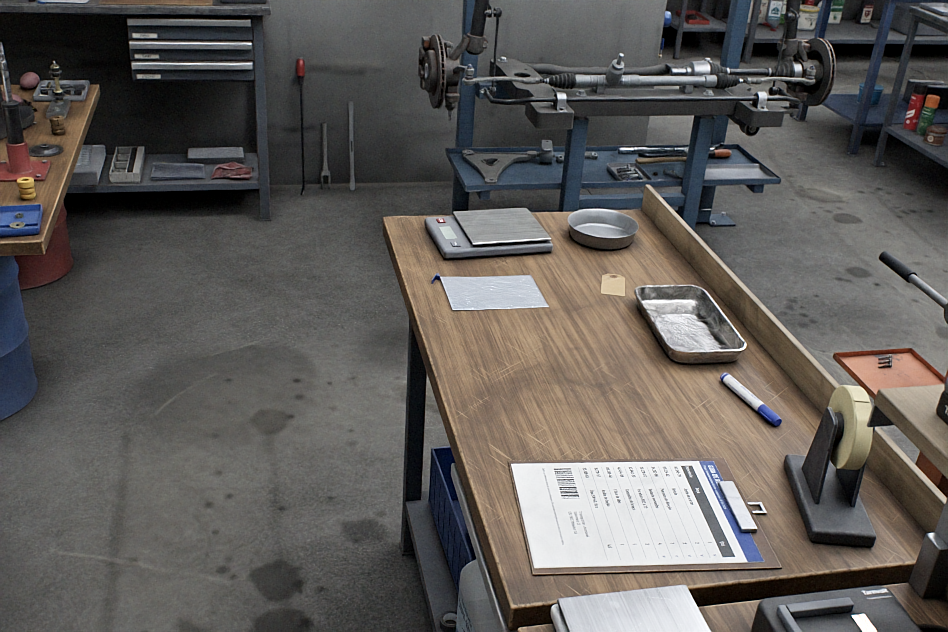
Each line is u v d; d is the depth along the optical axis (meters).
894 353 2.611
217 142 4.496
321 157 4.628
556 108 3.458
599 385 1.638
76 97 3.583
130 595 2.389
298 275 3.874
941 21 4.783
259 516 2.659
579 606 1.161
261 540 2.580
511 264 2.008
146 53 3.866
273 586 2.442
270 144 4.550
